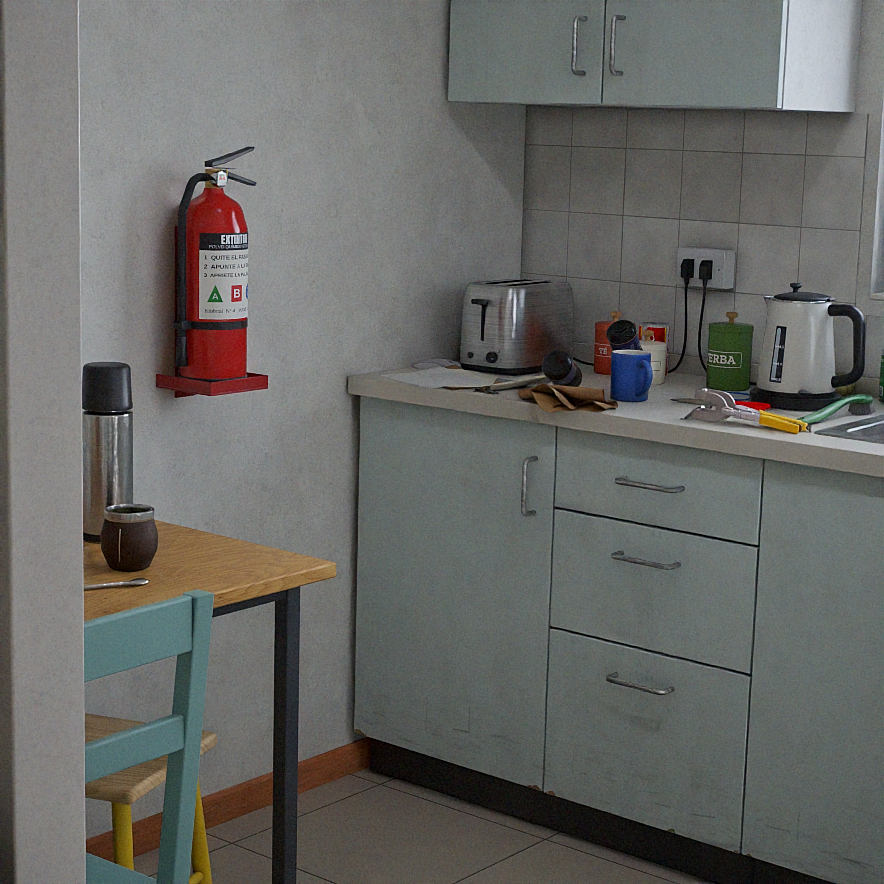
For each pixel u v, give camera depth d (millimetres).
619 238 4098
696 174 3951
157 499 3487
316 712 3930
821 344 3544
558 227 4202
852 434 3269
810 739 3262
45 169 821
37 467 840
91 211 3269
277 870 2926
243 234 3373
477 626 3731
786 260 3836
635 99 3659
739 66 3500
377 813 3807
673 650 3429
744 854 3382
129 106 3305
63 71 819
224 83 3479
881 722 3168
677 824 3470
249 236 3584
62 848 881
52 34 813
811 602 3228
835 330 3783
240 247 3369
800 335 3535
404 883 3462
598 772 3576
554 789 3652
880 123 3673
